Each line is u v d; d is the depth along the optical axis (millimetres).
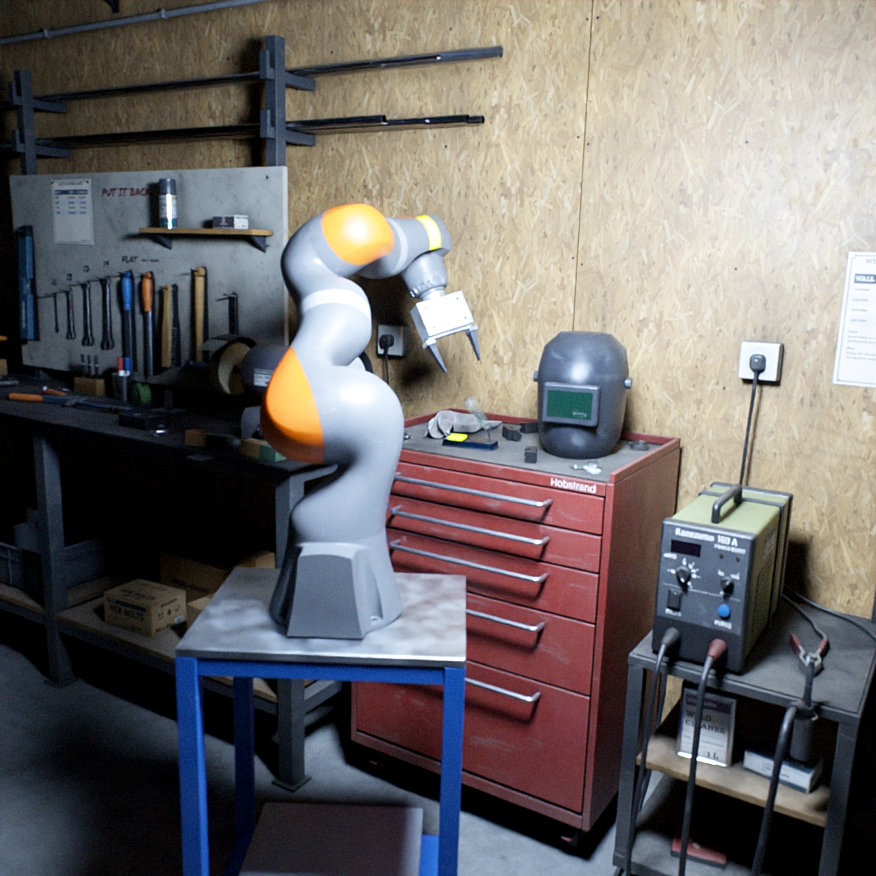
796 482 2078
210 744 2458
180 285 2773
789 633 1878
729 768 1771
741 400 2114
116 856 1996
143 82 2990
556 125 2245
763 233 2026
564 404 1928
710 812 2004
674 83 2076
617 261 2219
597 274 2253
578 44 2181
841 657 1770
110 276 2941
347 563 1427
